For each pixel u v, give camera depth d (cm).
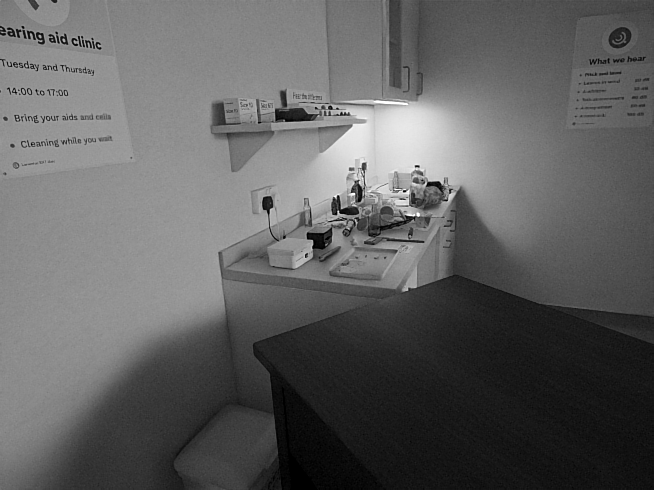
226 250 136.3
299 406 76.7
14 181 76.7
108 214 96.1
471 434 58.8
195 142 121.5
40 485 85.5
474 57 250.1
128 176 100.5
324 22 197.8
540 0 229.0
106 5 90.7
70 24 83.5
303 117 144.2
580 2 222.2
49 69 80.4
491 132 258.6
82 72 86.8
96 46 89.3
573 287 266.1
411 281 148.1
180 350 122.3
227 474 110.5
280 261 133.0
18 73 75.3
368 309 99.2
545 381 69.5
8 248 76.7
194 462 115.0
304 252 135.9
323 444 70.8
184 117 116.6
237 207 143.6
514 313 93.7
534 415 61.9
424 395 67.6
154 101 106.1
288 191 177.2
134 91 100.2
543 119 245.4
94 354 95.4
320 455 72.9
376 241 154.9
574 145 243.0
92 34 88.2
